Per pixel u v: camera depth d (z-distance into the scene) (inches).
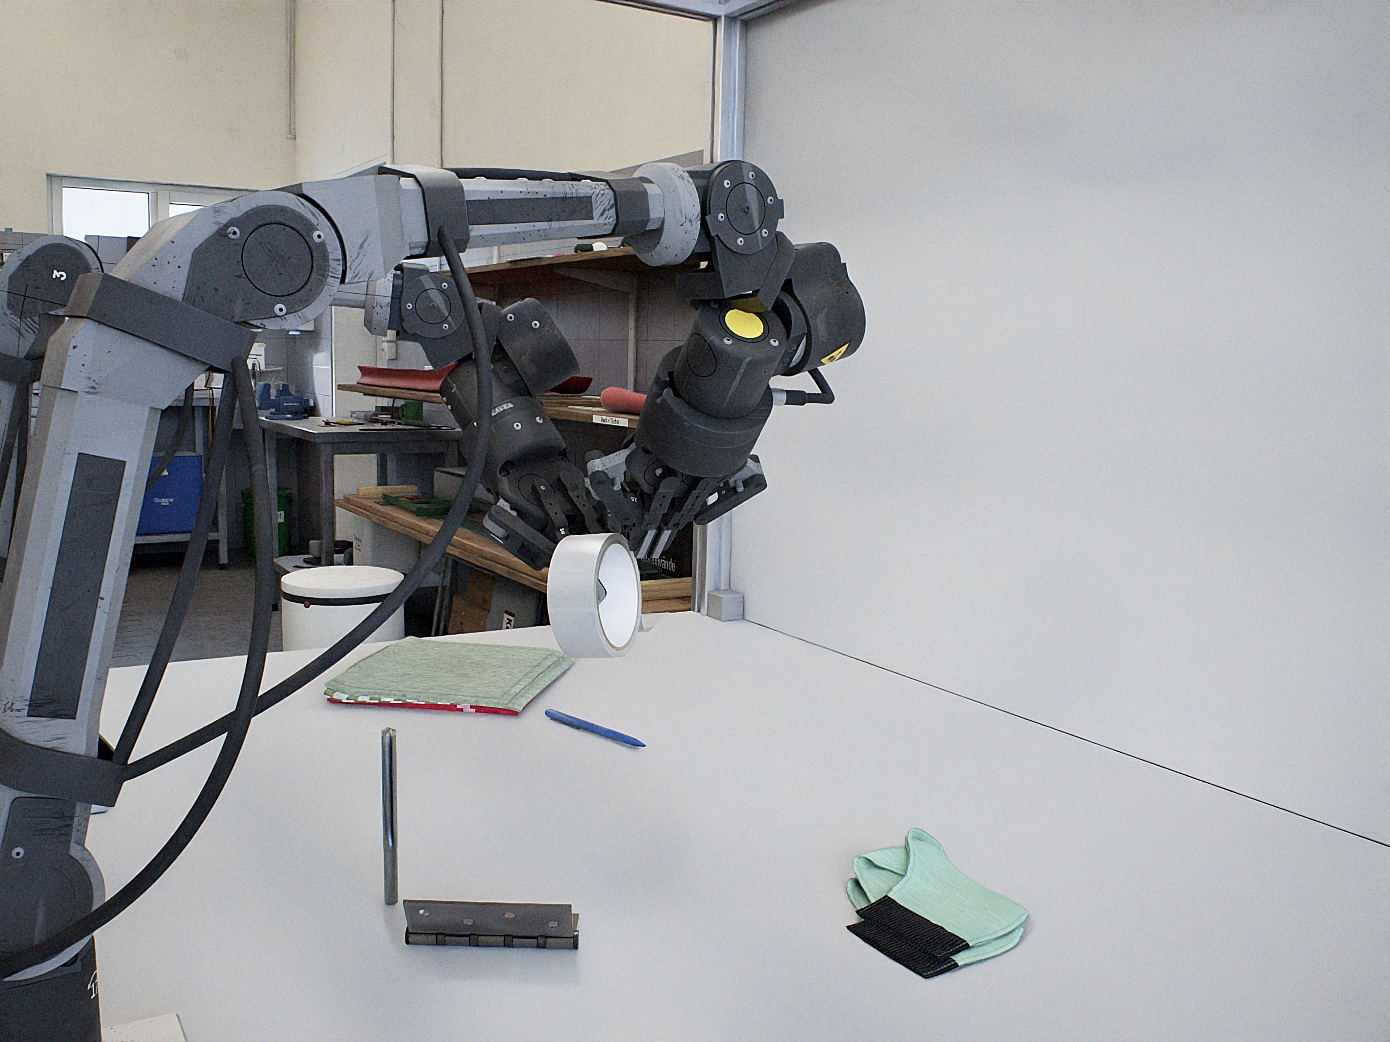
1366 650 36.60
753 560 65.15
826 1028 25.70
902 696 51.74
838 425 58.34
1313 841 36.54
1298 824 37.93
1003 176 48.41
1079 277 45.42
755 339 27.44
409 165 23.36
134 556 259.69
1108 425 44.64
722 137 63.18
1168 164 41.78
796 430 61.26
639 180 25.16
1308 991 27.51
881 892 31.59
